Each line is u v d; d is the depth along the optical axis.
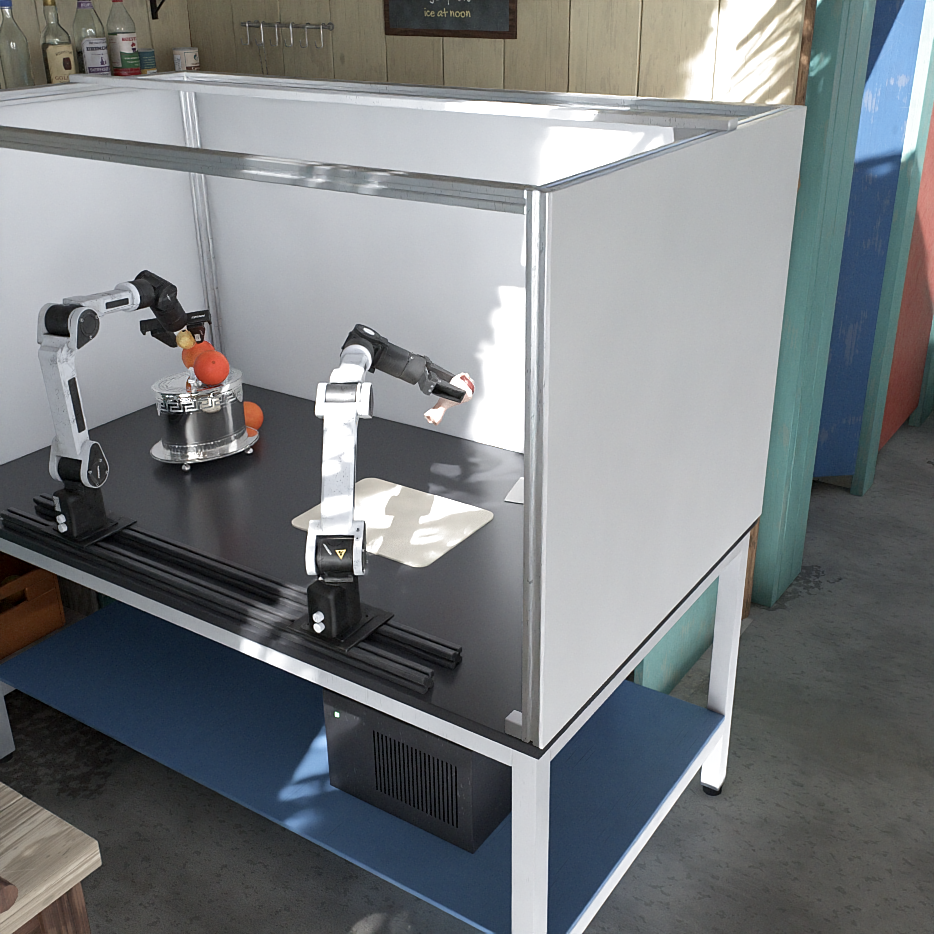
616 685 1.851
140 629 2.794
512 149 2.306
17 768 2.673
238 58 3.529
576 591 1.589
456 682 1.765
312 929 2.218
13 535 2.245
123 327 2.758
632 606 1.787
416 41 3.134
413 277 2.572
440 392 2.178
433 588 2.028
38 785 2.617
